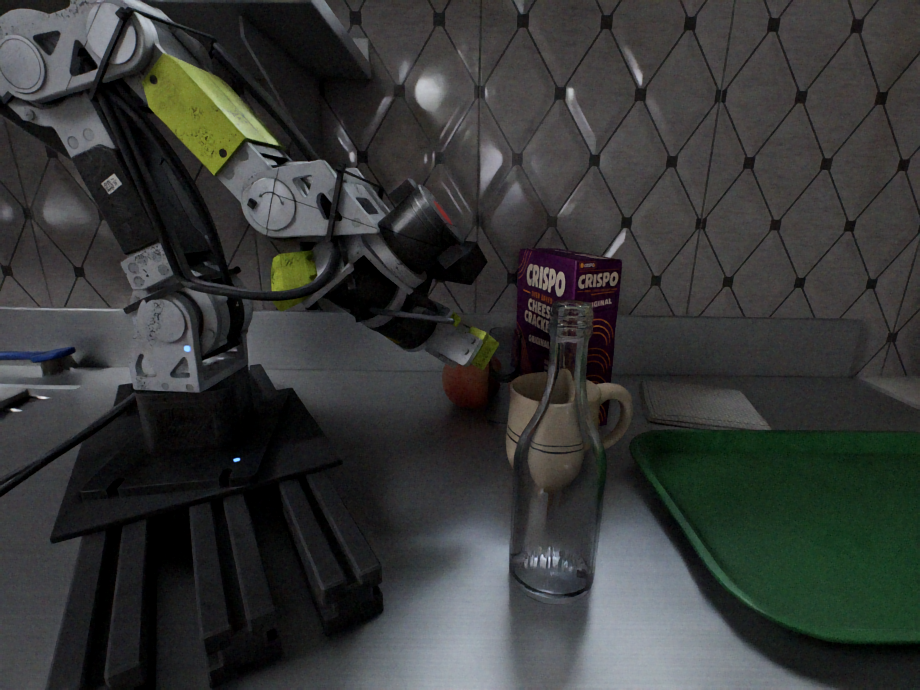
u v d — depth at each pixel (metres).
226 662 0.270
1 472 0.482
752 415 0.622
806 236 0.740
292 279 0.361
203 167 0.712
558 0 0.647
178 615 0.319
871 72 0.672
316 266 0.376
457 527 0.410
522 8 0.650
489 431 0.585
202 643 0.260
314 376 0.761
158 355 0.392
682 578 0.357
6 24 0.336
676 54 0.666
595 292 0.538
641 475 0.494
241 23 0.449
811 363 0.785
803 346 0.777
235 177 0.353
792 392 0.725
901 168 0.710
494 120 0.692
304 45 0.531
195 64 0.369
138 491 0.368
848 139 0.698
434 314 0.387
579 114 0.689
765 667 0.289
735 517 0.422
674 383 0.732
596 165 0.710
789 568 0.363
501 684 0.276
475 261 0.408
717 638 0.308
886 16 0.652
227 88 0.382
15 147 0.704
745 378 0.782
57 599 0.330
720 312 0.776
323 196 0.375
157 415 0.403
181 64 0.335
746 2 0.647
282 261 0.374
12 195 0.724
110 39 0.320
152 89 0.336
